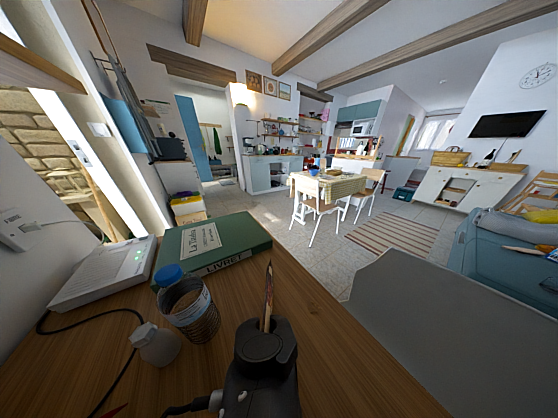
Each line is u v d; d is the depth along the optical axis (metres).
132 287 0.312
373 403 0.177
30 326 0.248
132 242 0.403
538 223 1.140
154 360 0.184
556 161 1.734
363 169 2.131
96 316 0.256
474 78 2.703
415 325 0.396
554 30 1.534
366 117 3.429
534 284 0.693
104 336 0.232
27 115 1.023
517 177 1.808
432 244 1.620
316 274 1.200
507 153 1.999
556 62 1.574
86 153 0.849
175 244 0.398
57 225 0.350
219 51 2.034
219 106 3.974
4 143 0.296
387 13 1.487
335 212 2.373
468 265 0.862
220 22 1.667
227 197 2.918
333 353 0.220
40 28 0.630
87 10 1.007
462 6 1.372
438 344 0.362
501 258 0.865
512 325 0.264
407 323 0.411
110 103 0.851
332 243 1.597
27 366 0.197
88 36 0.917
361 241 1.637
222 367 0.203
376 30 1.710
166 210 1.440
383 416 0.168
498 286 0.704
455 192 2.335
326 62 2.400
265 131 2.858
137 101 1.113
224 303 0.286
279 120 2.863
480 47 1.899
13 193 0.285
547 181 1.755
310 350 0.223
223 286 0.321
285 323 0.163
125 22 1.499
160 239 0.472
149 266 0.349
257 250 0.415
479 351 0.304
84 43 0.826
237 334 0.146
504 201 2.132
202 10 1.362
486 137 2.041
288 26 1.699
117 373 0.194
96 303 0.279
